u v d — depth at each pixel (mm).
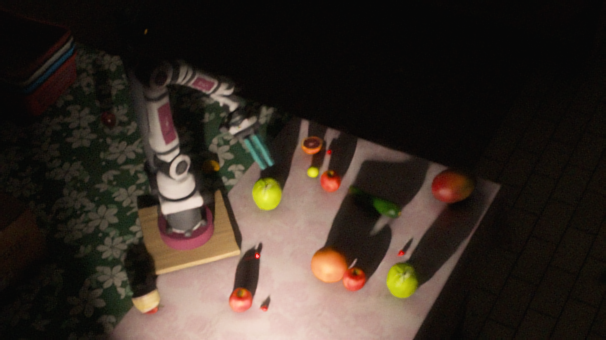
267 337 2265
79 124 2890
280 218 2546
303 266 2418
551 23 4099
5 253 2335
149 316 2336
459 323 3111
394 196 2575
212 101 2924
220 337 2275
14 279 2413
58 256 2500
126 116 2902
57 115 2929
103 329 2315
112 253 2495
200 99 2936
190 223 2425
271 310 2323
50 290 2417
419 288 2340
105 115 2828
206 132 2820
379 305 2310
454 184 2467
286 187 2630
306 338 2255
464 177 2476
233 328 2292
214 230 2504
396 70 4247
